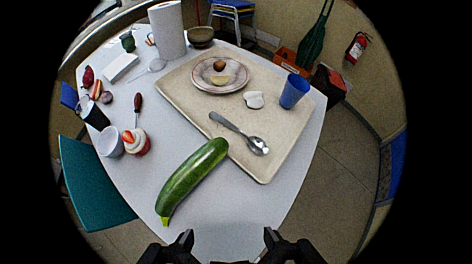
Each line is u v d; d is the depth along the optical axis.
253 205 0.271
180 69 0.436
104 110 0.353
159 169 0.291
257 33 1.592
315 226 0.818
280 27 1.342
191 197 0.270
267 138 0.346
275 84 0.442
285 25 1.279
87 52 0.628
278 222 0.253
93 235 0.540
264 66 0.456
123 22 0.783
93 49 0.677
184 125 0.348
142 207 0.244
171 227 0.233
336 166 1.079
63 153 0.188
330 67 1.304
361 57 0.876
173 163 0.301
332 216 0.847
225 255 0.213
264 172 0.302
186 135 0.336
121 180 0.264
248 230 0.244
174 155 0.310
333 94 0.952
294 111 0.394
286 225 0.838
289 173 0.308
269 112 0.384
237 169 0.307
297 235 0.792
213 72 0.437
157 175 0.284
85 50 0.590
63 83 0.338
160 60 0.433
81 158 0.273
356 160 1.117
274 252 0.073
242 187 0.288
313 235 0.779
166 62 0.465
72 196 0.141
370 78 0.936
